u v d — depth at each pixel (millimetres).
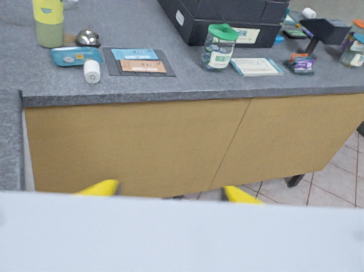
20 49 995
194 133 1259
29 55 984
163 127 1172
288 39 1545
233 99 1194
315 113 1456
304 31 1626
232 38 1071
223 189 128
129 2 1432
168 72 1088
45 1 924
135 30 1256
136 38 1212
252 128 1370
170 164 1353
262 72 1216
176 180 1458
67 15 1218
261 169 1661
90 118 1023
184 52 1219
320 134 1610
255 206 55
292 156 1676
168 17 1412
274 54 1388
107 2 1380
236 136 1372
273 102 1291
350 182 2250
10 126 766
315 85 1270
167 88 1025
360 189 2221
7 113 794
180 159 1352
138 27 1280
